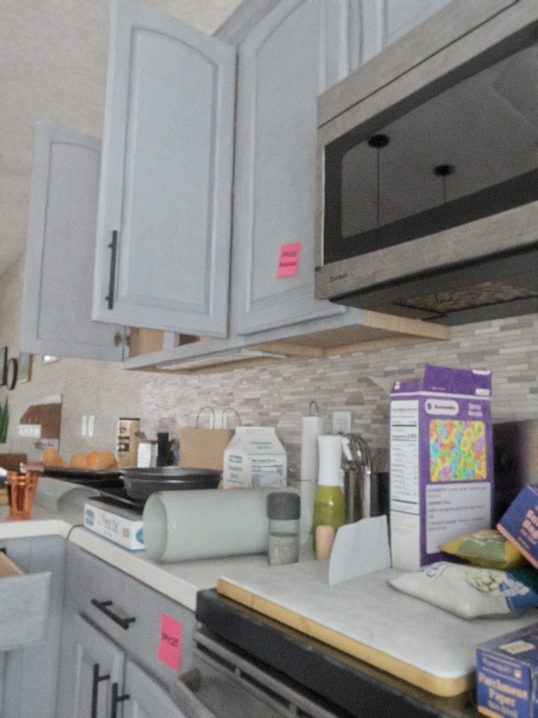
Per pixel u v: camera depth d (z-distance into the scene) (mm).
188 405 2357
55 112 2900
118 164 1402
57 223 2069
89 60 2482
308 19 1356
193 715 743
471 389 1051
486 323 1253
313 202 1277
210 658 836
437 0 1034
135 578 1167
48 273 2034
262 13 1551
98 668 1186
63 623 1544
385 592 826
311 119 1311
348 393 1591
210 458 1840
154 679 1067
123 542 1195
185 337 2286
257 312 1421
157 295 1434
